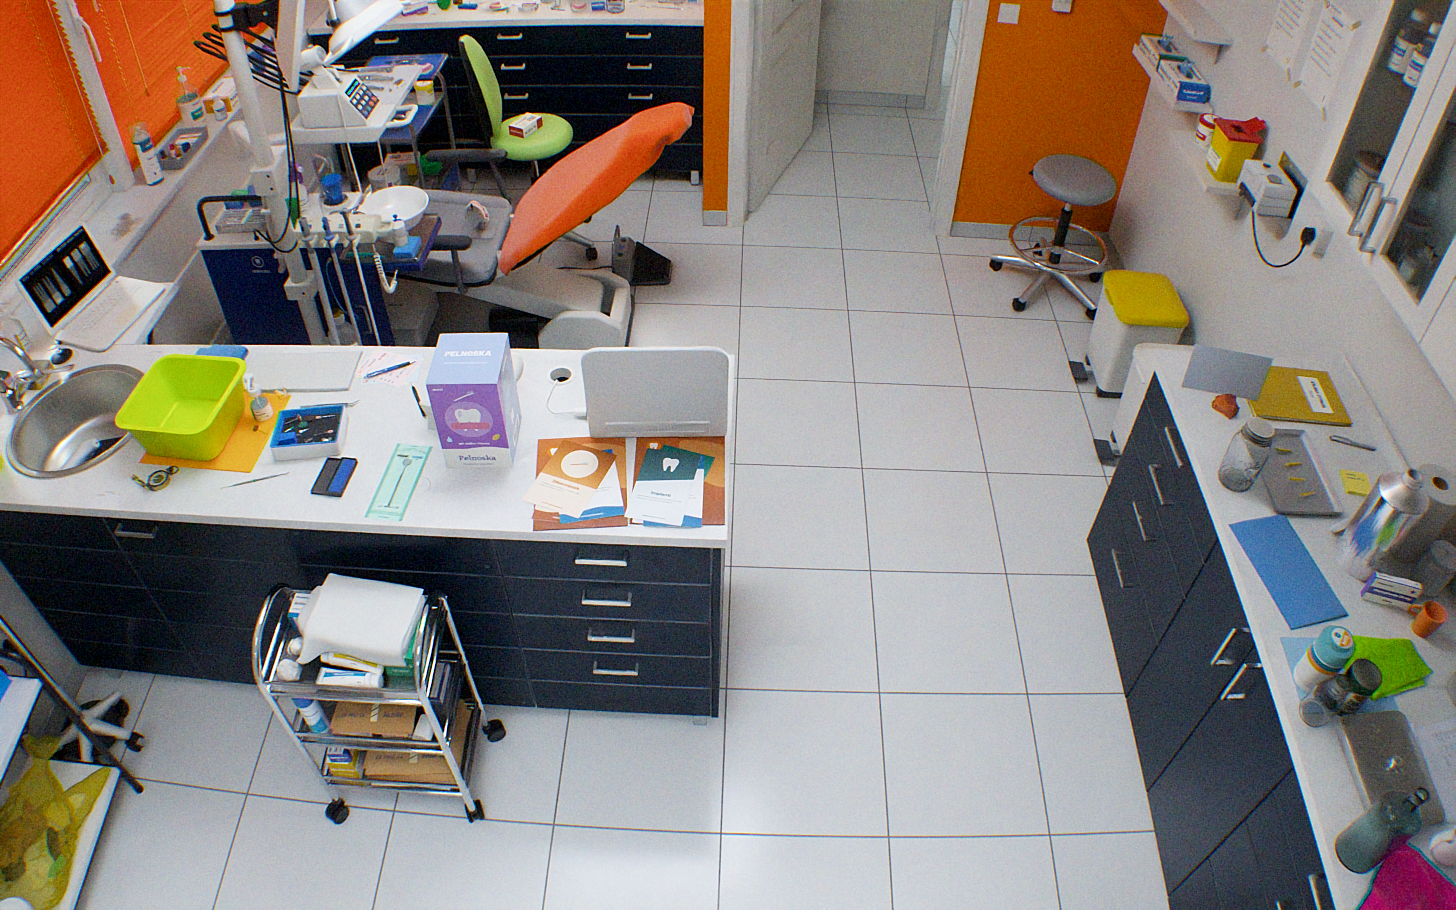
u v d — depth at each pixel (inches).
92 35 110.10
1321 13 101.62
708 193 175.07
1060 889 96.55
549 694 103.37
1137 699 104.55
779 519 131.42
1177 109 132.97
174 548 88.25
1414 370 87.72
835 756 107.65
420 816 101.12
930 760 107.33
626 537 83.37
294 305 122.91
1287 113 111.43
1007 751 108.04
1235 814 79.83
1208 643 88.37
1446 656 74.68
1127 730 109.68
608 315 158.59
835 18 201.54
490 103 149.19
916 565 126.44
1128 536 110.09
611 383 85.72
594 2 165.56
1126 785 104.78
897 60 207.81
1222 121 118.84
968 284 168.95
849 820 102.33
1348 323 99.80
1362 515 78.32
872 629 119.53
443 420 83.99
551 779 104.92
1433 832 63.66
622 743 108.27
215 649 100.85
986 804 103.55
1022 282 169.96
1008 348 157.16
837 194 188.29
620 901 95.64
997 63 154.95
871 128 207.98
